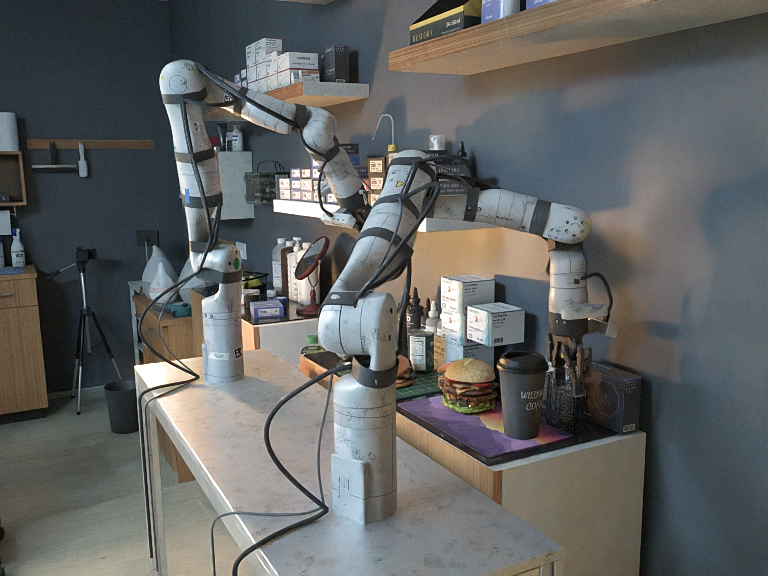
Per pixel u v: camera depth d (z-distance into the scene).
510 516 1.046
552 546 0.962
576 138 1.539
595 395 1.446
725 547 1.303
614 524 1.406
